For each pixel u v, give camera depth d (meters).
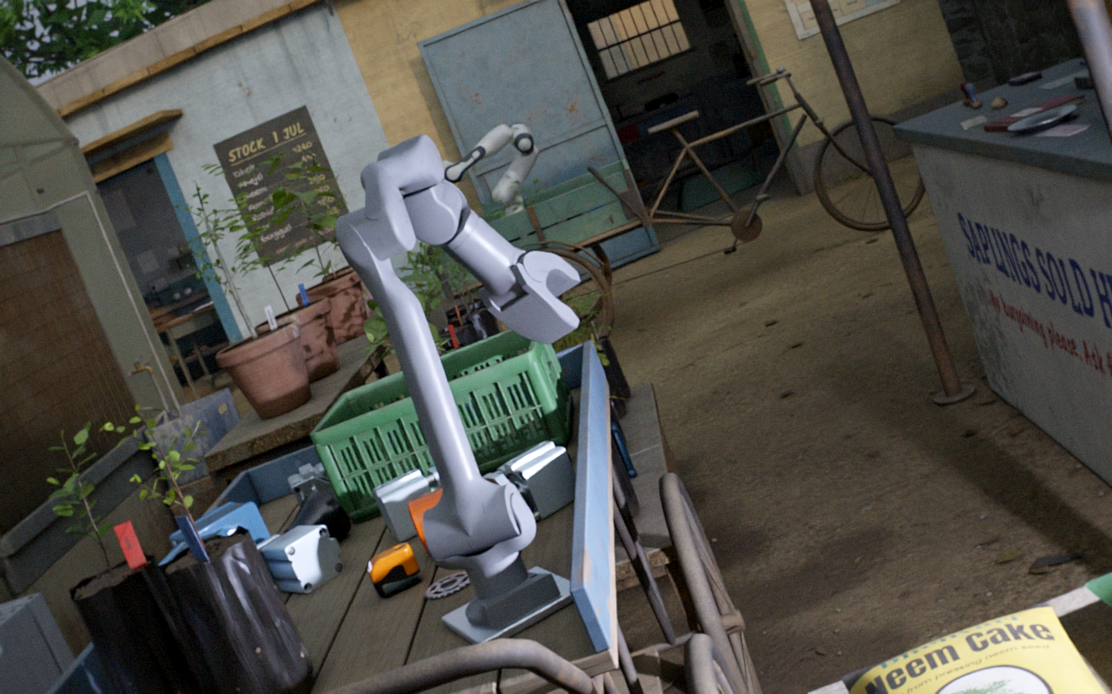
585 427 1.851
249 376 2.717
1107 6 6.583
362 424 2.076
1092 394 2.766
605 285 6.424
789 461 3.961
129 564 1.495
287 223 9.427
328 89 9.229
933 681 1.314
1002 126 2.816
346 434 2.080
